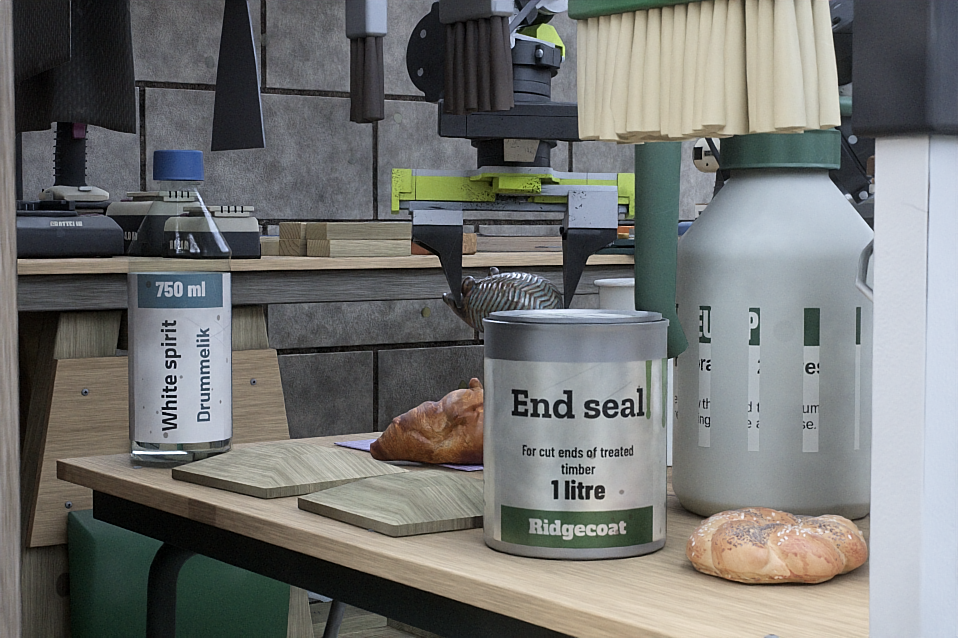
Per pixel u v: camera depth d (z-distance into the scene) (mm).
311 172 3005
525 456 921
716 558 860
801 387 1012
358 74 1015
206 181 2886
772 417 1015
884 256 609
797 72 729
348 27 1018
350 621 2208
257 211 2946
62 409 1763
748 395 1018
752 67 744
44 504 1756
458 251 1293
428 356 3169
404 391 3141
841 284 1015
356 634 2198
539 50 1287
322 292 1925
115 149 2787
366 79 1005
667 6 786
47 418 1757
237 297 1863
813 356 1011
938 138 595
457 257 1293
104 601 1741
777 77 729
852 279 1019
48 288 1736
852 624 773
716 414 1030
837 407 1018
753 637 749
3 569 763
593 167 3379
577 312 998
